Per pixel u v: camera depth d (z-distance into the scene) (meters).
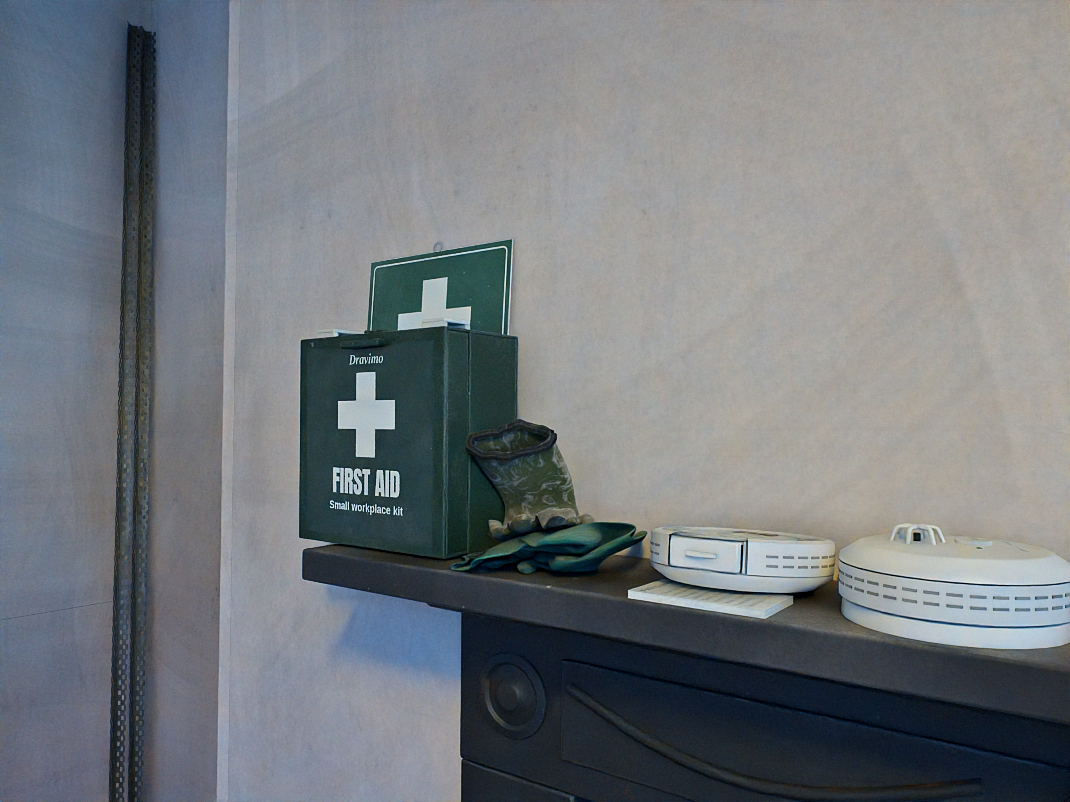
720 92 0.783
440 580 0.740
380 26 1.075
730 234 0.774
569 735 0.791
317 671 1.124
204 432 1.980
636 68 0.840
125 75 2.115
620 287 0.845
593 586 0.669
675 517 0.802
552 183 0.901
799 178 0.735
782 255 0.743
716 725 0.700
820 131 0.725
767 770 0.672
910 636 0.510
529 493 0.828
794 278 0.736
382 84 1.070
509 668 0.841
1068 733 0.554
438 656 0.988
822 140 0.723
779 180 0.746
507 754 0.843
